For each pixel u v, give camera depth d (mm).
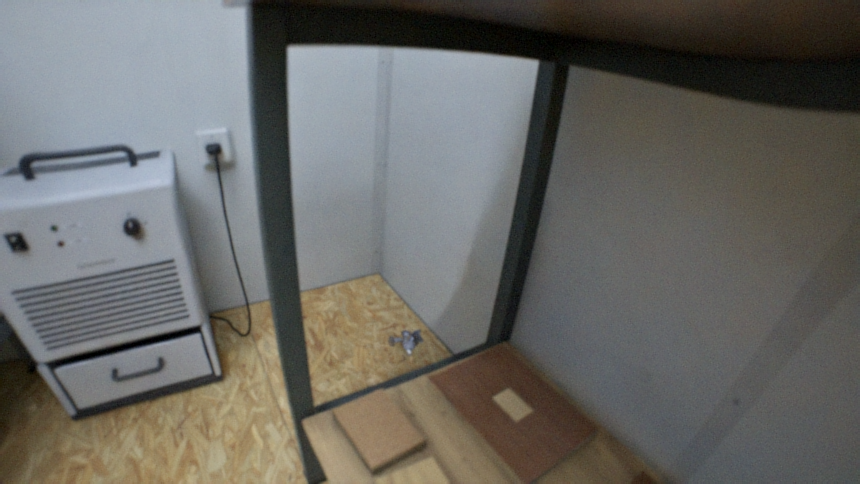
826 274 346
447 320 1047
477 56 746
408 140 1038
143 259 661
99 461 661
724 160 410
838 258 337
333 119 1046
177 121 838
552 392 640
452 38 432
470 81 782
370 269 1350
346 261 1283
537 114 574
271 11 321
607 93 529
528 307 771
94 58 692
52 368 659
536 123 580
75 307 625
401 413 583
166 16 726
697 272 466
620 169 541
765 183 377
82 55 680
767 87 318
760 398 415
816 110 295
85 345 662
